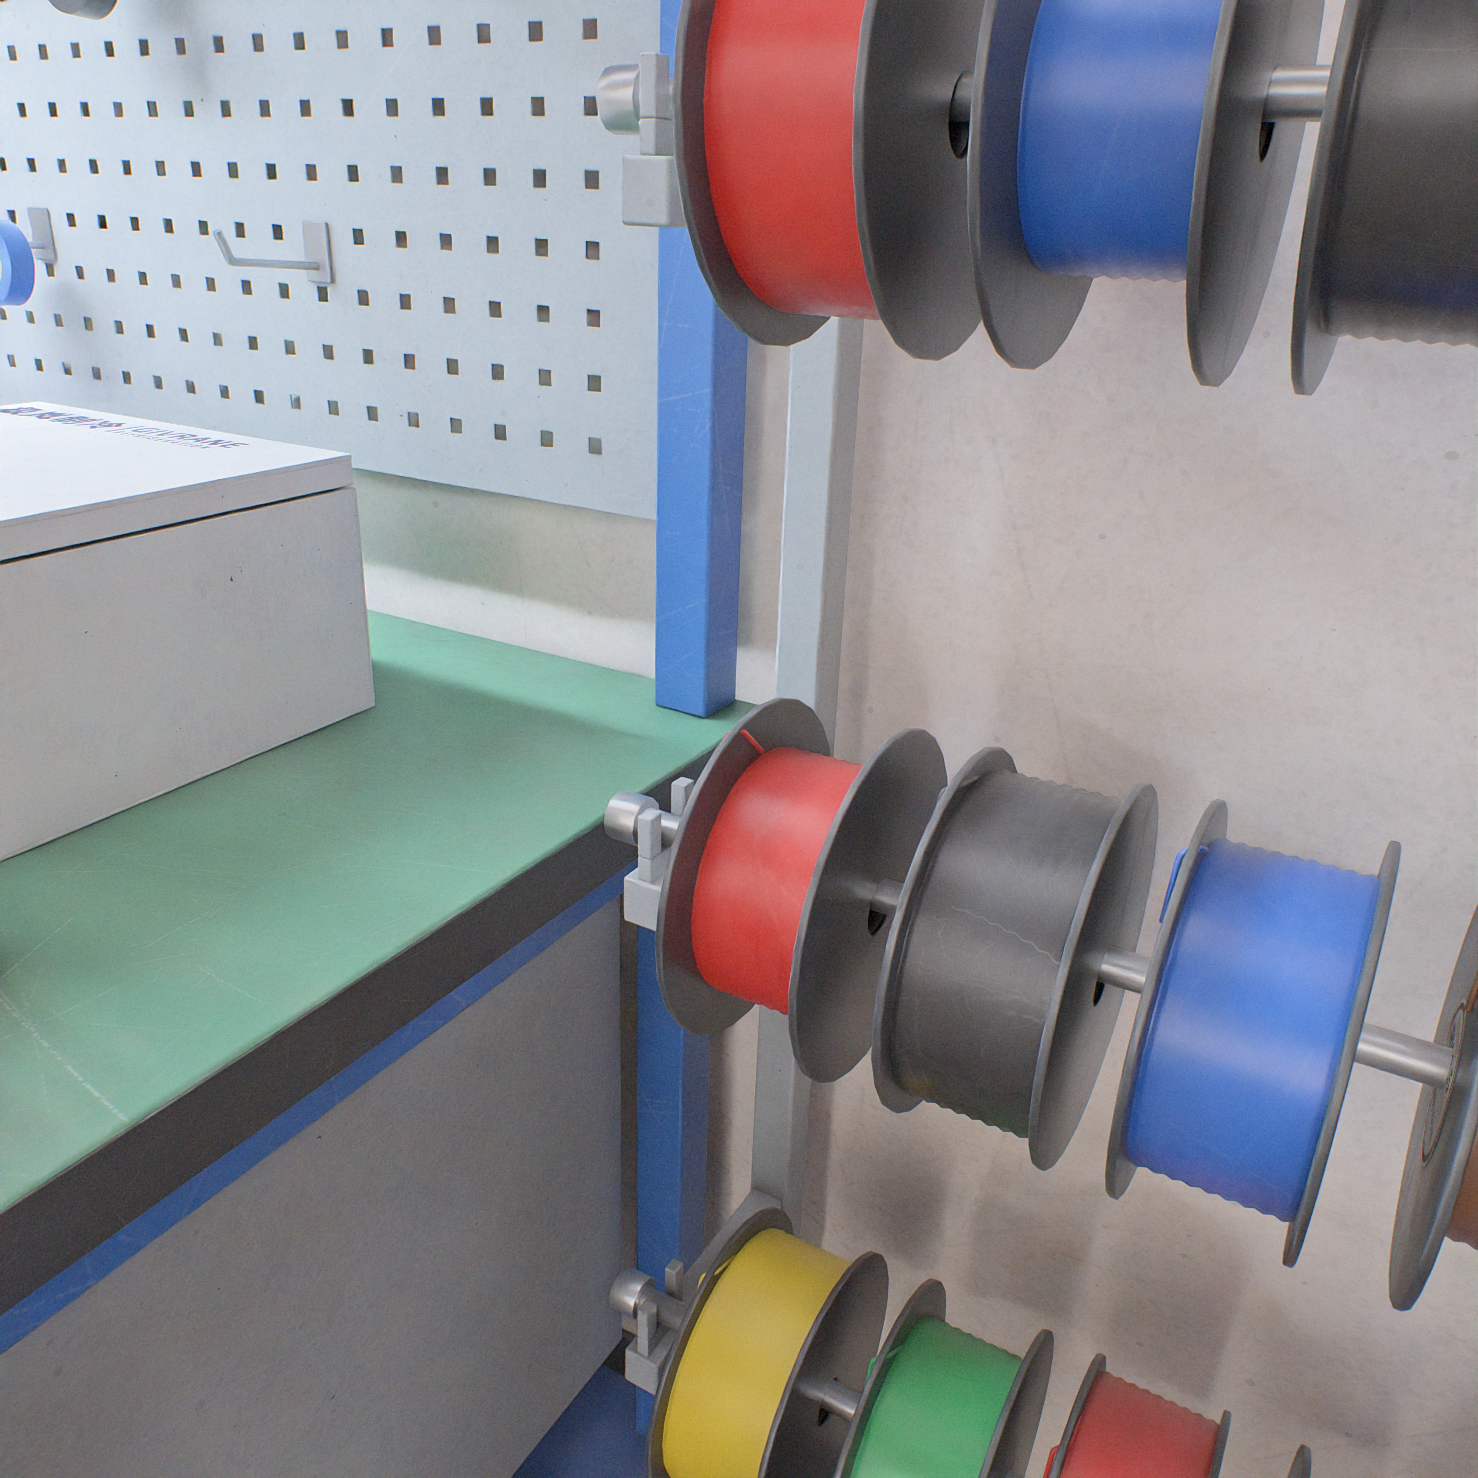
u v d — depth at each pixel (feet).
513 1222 2.638
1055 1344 2.921
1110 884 1.607
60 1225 1.357
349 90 2.546
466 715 2.549
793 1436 2.165
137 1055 1.519
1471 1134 1.286
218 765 2.259
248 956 1.723
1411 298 1.173
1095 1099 2.643
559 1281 2.877
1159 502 2.174
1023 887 1.568
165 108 2.822
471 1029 2.346
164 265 2.992
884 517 2.448
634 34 2.193
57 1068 1.492
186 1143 1.488
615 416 2.478
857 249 1.382
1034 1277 2.887
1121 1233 2.722
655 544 2.748
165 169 2.885
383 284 2.668
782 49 1.305
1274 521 2.090
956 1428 2.055
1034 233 1.346
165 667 2.115
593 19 2.413
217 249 2.885
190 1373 1.905
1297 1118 1.413
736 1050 3.133
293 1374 2.119
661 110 1.584
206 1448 1.973
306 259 2.743
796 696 2.377
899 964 1.612
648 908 2.032
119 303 3.120
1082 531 2.259
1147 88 1.199
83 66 2.910
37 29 2.947
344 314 2.753
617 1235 3.088
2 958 1.699
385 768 2.301
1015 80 1.236
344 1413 2.270
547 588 2.948
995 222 1.276
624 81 1.612
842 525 2.273
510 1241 2.645
